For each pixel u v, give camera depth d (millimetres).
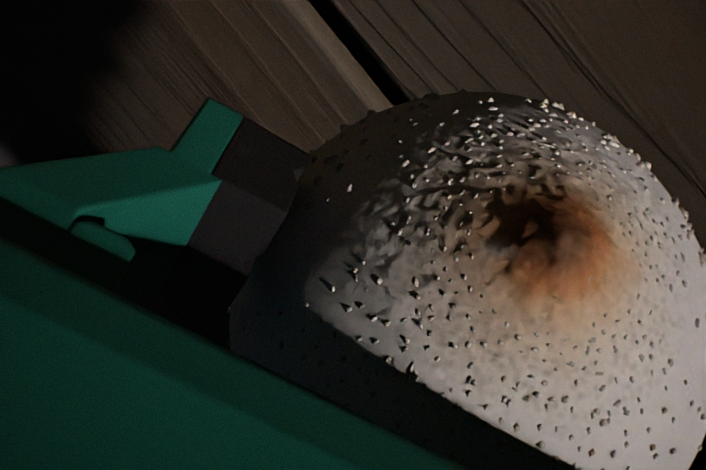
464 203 91
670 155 194
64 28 284
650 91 188
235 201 89
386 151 101
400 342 89
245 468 50
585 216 88
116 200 74
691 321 95
